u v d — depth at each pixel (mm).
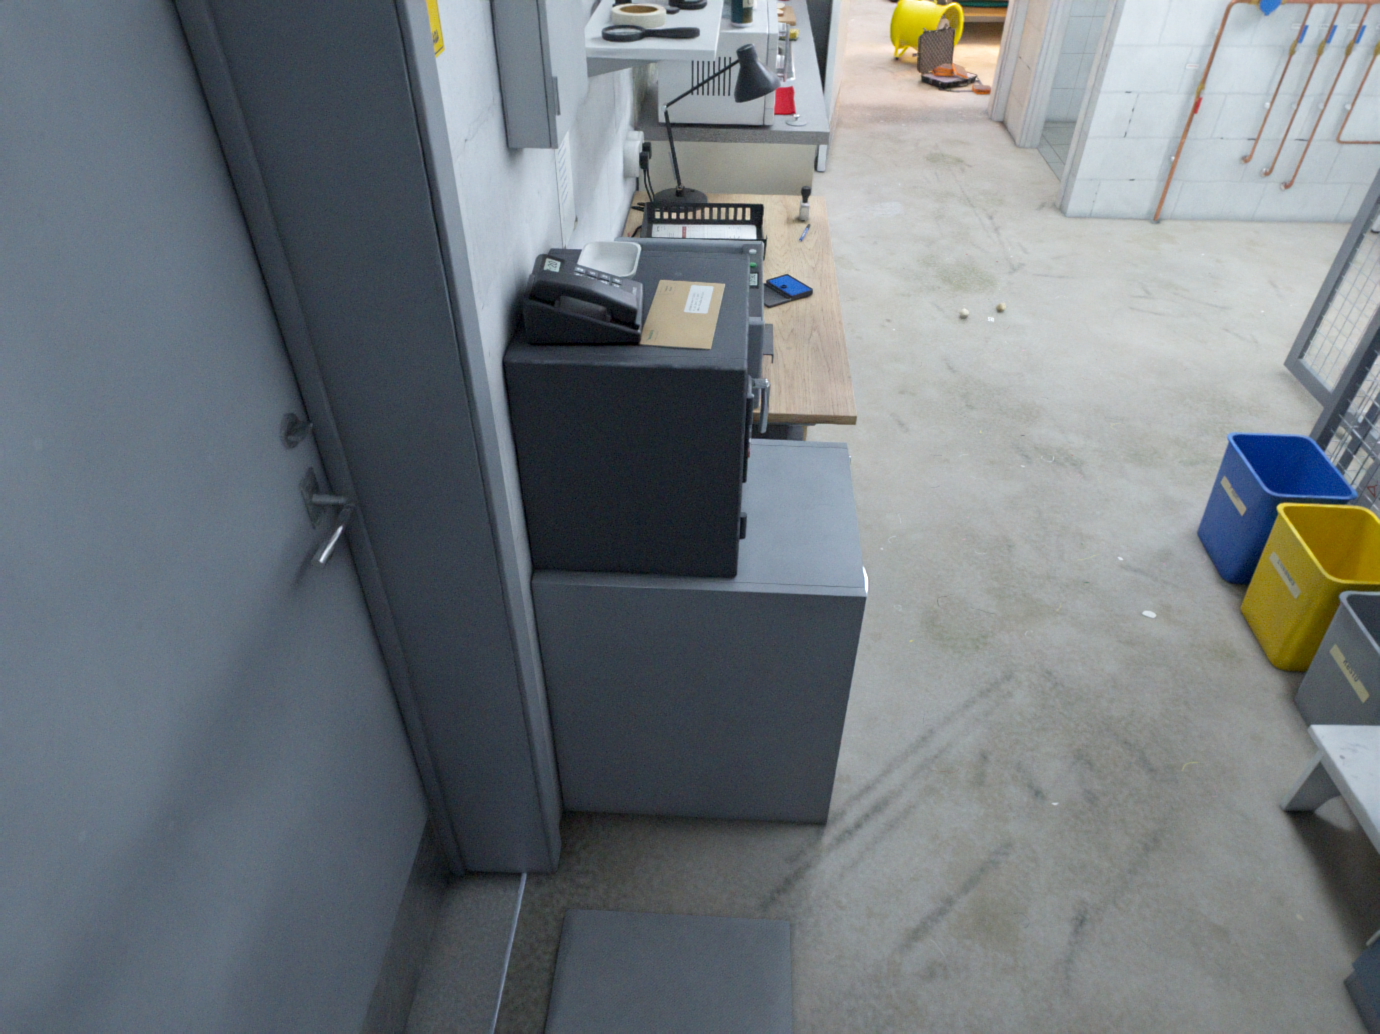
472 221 1166
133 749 865
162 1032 933
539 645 1698
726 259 1608
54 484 751
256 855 1103
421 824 1709
